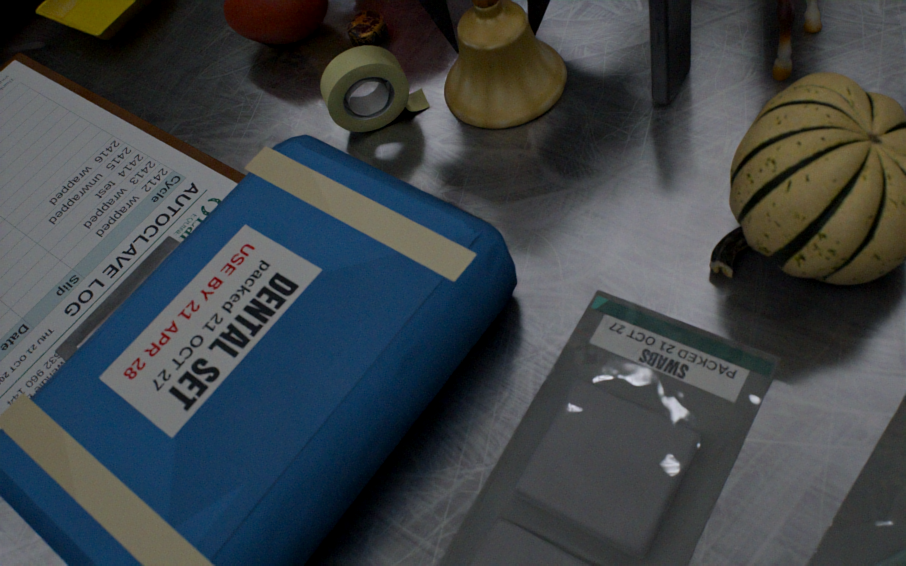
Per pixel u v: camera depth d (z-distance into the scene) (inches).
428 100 23.09
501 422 17.50
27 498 16.22
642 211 19.58
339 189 18.68
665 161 20.22
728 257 17.95
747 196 16.23
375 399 16.05
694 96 21.12
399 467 17.45
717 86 21.13
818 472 15.59
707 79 21.33
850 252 15.41
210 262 18.33
